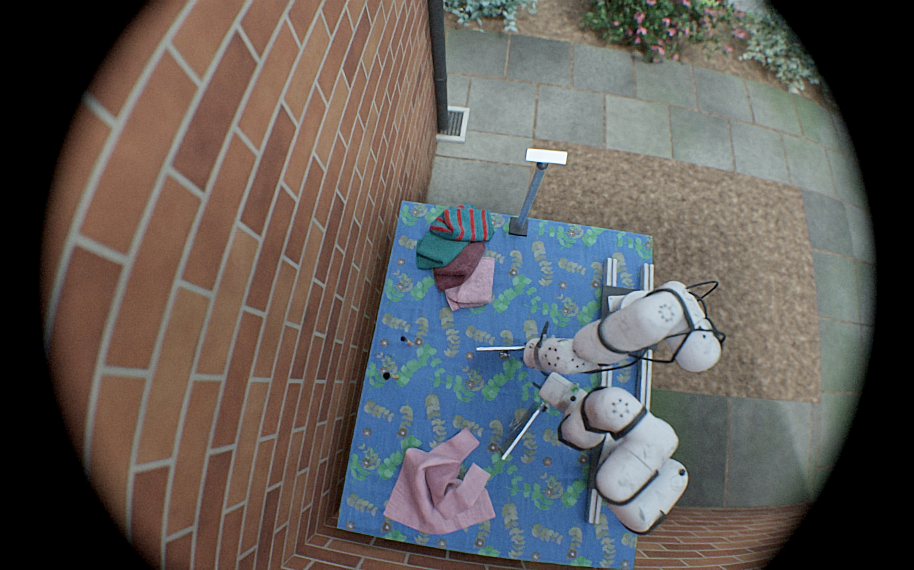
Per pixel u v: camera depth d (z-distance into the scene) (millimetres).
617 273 1149
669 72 2454
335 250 910
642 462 587
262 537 677
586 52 2495
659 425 609
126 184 321
